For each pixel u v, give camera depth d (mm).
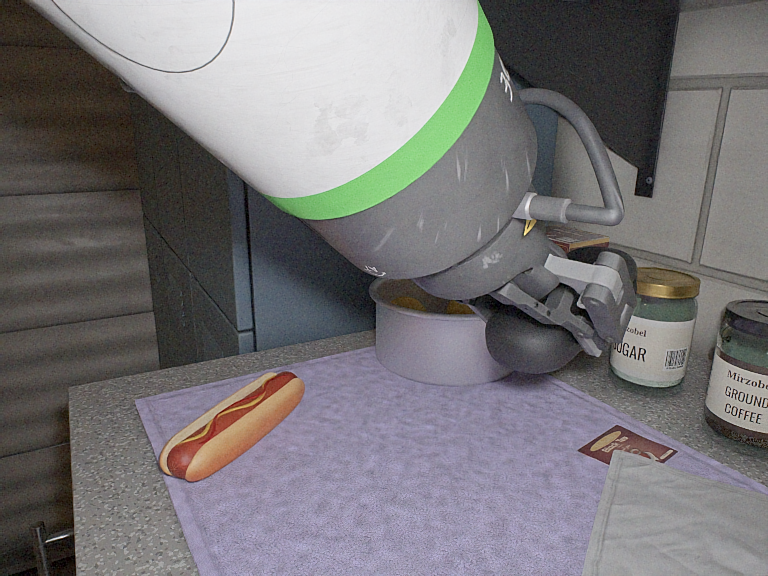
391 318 563
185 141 759
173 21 131
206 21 131
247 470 425
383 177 180
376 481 414
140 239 1455
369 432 476
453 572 334
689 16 617
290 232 637
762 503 395
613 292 267
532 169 224
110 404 524
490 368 555
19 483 1456
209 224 696
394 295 658
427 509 386
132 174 1417
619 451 446
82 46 150
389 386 555
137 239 1452
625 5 582
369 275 702
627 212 720
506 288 295
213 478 415
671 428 497
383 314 575
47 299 1396
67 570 1511
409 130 171
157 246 1174
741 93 582
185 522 371
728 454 460
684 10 607
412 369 558
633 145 660
